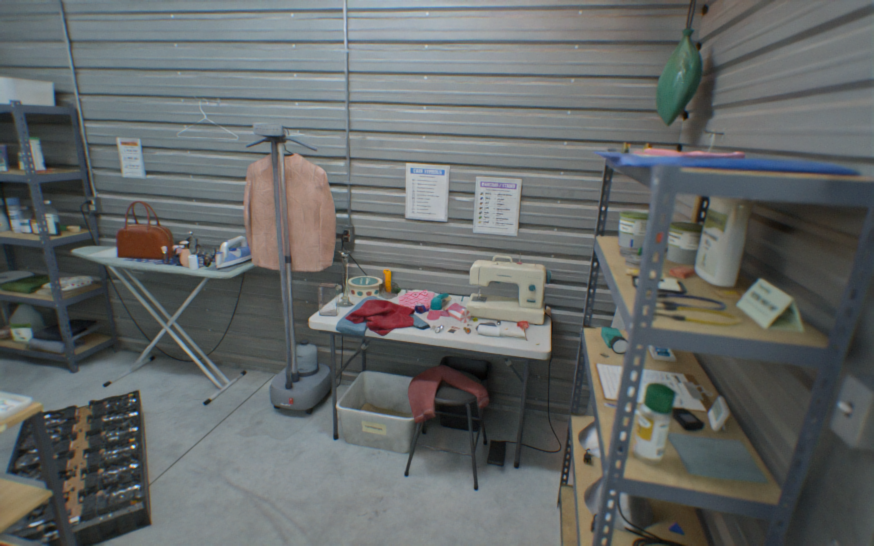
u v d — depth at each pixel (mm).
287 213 2529
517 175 2498
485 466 2427
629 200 2409
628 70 2243
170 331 2949
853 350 914
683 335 957
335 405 2519
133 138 2949
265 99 2695
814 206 1094
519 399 2885
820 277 1043
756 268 1389
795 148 1205
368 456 2465
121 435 2342
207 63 2701
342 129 2639
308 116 2657
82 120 2979
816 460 991
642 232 1608
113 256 2802
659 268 928
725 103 1723
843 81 1035
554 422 2820
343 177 2714
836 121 1045
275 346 3165
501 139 2480
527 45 2326
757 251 1353
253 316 3157
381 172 2657
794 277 1147
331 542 1949
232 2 2568
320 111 2634
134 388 2996
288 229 2557
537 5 2251
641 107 2276
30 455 2181
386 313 2350
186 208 3010
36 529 1790
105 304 3392
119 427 2402
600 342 1776
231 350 3258
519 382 2841
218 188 2918
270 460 2407
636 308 961
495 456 2447
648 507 1502
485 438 2579
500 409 2918
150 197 3069
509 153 2472
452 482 2308
